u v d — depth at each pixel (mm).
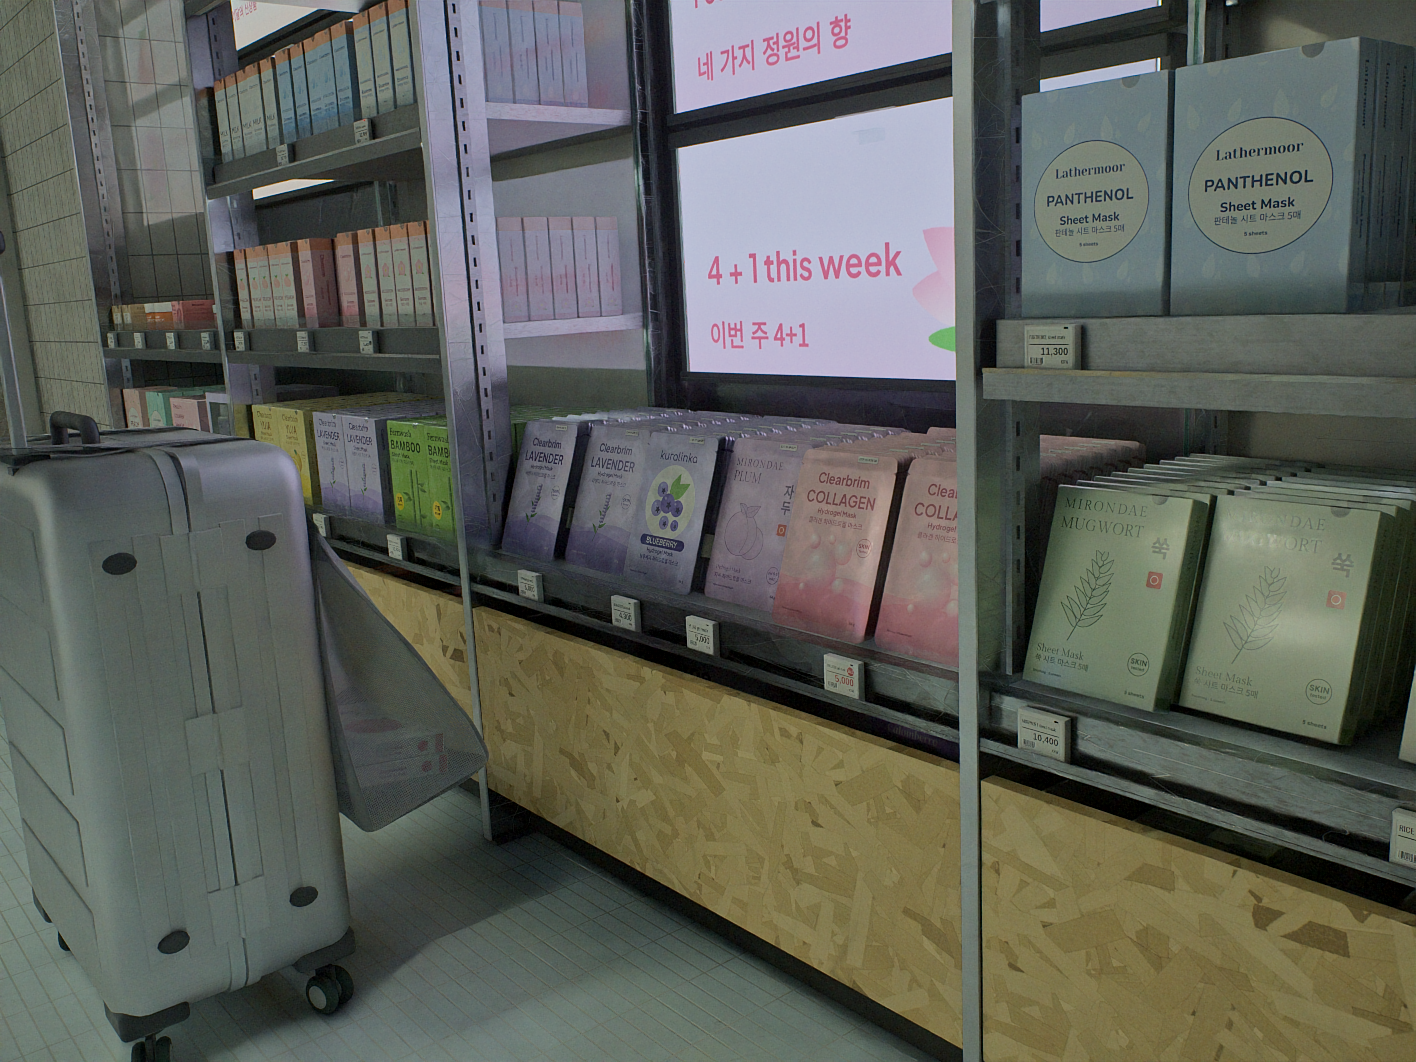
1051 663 1057
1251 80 836
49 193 3223
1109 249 934
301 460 2255
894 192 1537
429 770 1554
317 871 1362
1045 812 1029
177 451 1245
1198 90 865
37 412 3668
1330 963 858
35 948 1597
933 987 1164
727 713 1342
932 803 1127
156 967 1261
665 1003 1404
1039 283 987
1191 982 947
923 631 1176
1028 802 1041
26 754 1424
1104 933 1002
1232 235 863
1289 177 827
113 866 1228
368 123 1788
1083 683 1031
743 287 1780
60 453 1262
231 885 1300
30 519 1191
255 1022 1407
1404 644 957
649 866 1511
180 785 1256
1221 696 969
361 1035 1372
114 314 3044
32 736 1361
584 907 1632
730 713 1338
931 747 1400
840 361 1654
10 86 3363
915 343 1550
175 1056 1350
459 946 1550
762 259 1740
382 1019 1400
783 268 1710
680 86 1816
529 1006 1411
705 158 1799
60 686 1208
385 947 1556
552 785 1666
